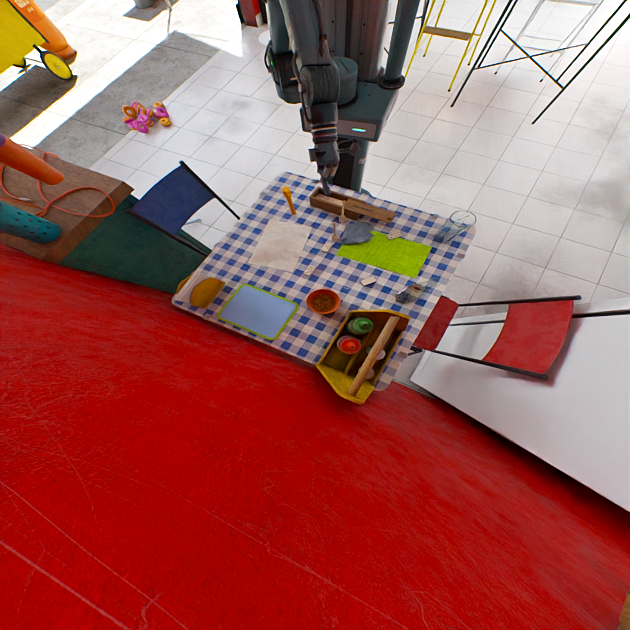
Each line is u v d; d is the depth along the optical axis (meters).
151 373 0.244
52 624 0.068
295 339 0.644
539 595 0.154
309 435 0.248
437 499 0.223
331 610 0.099
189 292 0.594
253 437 0.203
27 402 0.143
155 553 0.095
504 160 1.631
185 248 1.052
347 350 0.462
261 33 2.160
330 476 0.192
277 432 0.228
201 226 1.623
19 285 0.352
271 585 0.100
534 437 0.493
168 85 2.037
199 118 1.907
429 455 0.333
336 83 0.396
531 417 0.525
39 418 0.136
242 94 1.955
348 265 0.695
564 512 0.323
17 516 0.089
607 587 0.193
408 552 0.146
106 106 2.008
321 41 0.363
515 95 1.786
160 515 0.110
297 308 0.664
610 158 1.587
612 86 1.756
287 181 0.791
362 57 0.622
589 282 1.367
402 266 0.682
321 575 0.112
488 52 1.928
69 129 1.957
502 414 0.598
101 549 0.089
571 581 0.182
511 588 0.151
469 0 2.121
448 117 1.764
